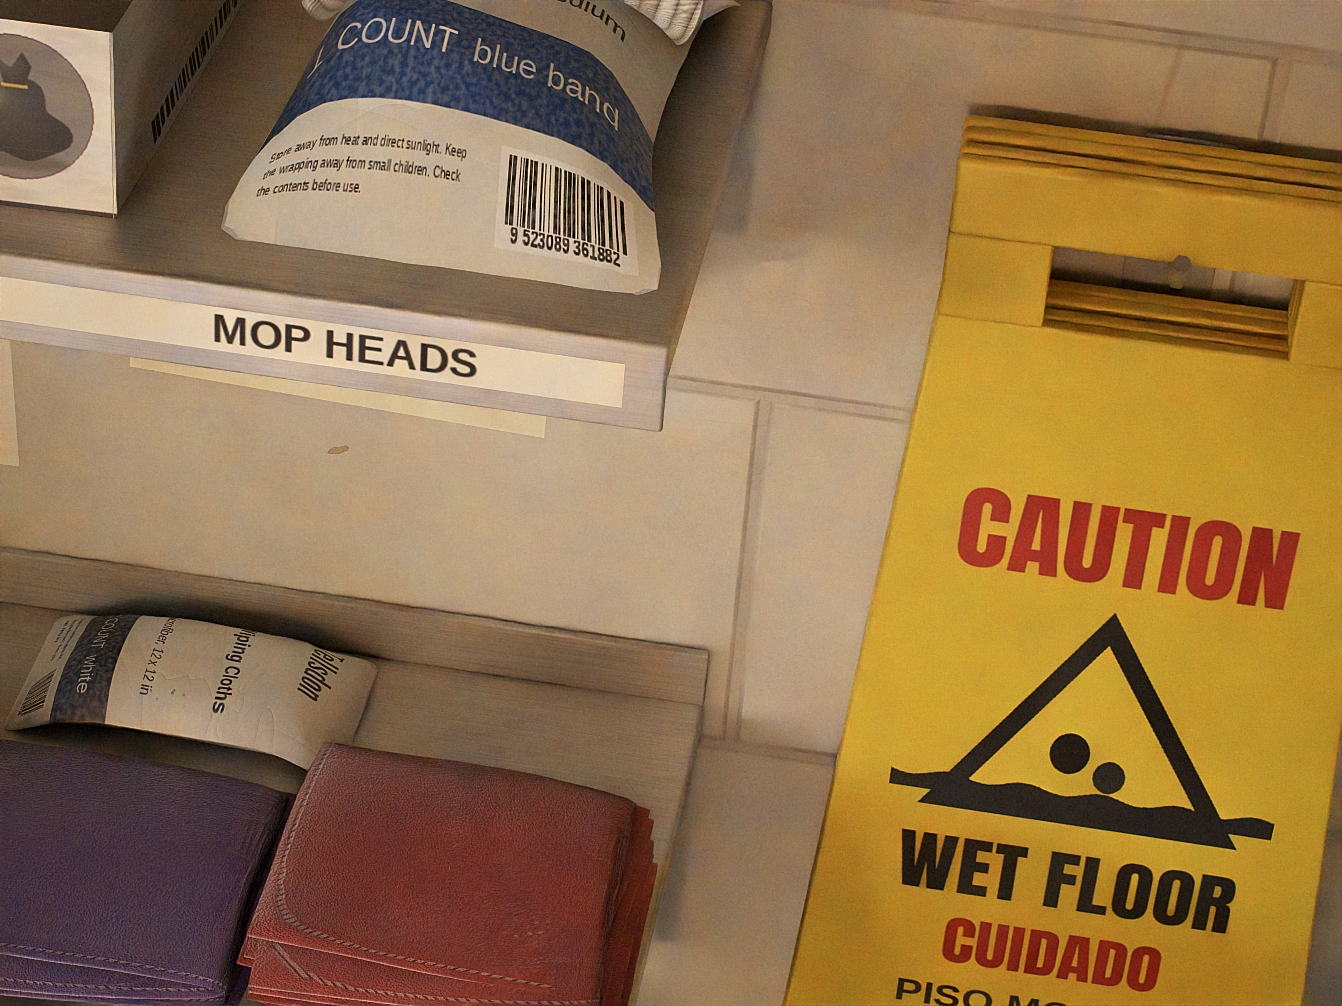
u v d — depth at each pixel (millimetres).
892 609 1491
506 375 1165
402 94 1186
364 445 1558
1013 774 1534
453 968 1358
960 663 1502
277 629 1614
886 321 1479
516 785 1454
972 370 1413
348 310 1160
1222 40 1382
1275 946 1569
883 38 1405
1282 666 1476
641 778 1550
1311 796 1515
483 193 1183
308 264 1179
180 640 1562
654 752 1568
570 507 1559
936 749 1533
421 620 1598
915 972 1613
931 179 1438
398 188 1185
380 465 1562
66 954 1385
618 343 1151
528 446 1544
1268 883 1548
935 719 1523
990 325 1399
